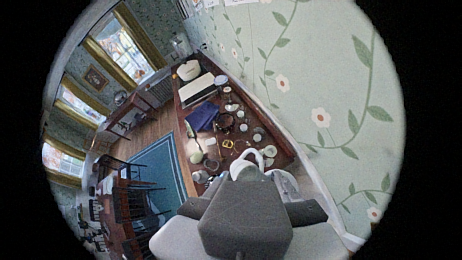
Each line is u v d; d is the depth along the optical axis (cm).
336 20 5.4
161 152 171.9
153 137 197.4
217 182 10.8
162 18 105.3
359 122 10.4
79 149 127.0
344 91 11.8
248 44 32.8
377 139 6.6
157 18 101.4
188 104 66.1
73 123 116.7
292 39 16.5
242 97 61.3
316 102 20.3
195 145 55.5
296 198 6.0
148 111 213.3
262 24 20.6
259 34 24.6
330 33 8.1
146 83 185.6
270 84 36.0
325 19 7.0
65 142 87.4
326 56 11.9
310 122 25.5
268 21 18.2
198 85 73.2
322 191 25.4
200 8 41.9
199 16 52.6
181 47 88.5
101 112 153.7
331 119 17.7
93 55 74.3
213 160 48.0
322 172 26.4
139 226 109.1
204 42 84.6
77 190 79.7
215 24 43.3
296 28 13.6
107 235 42.0
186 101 67.9
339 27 5.9
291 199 6.0
